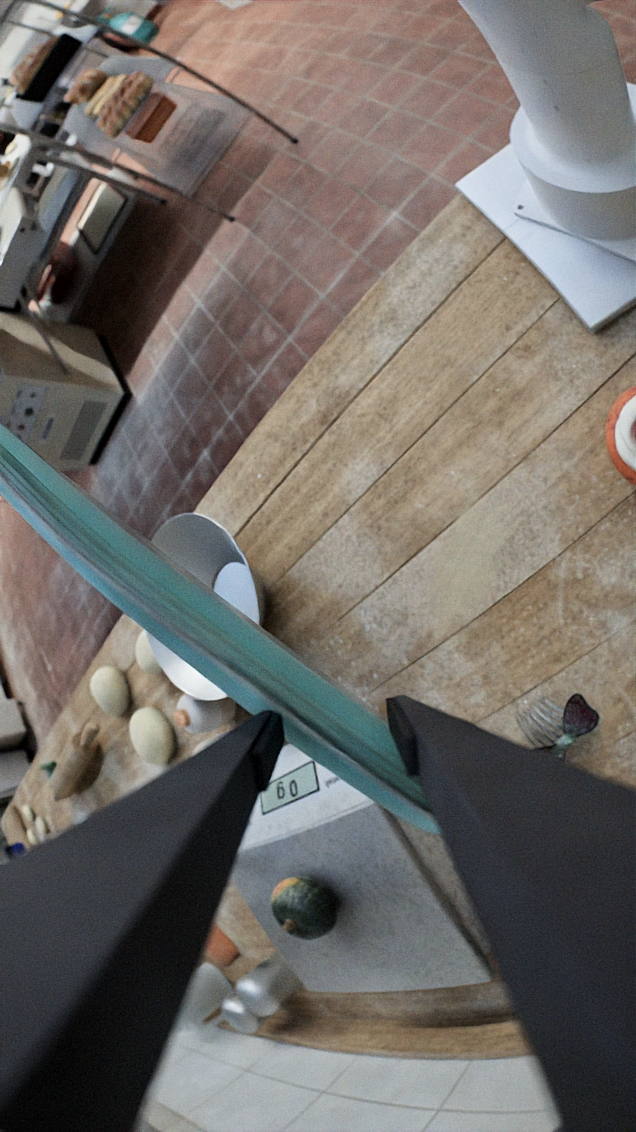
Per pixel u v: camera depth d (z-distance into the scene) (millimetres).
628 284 269
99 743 877
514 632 375
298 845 430
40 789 1221
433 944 336
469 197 337
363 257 1397
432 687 427
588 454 325
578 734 332
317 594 503
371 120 1285
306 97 1445
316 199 1485
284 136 1470
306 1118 313
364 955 387
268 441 530
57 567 3000
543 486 351
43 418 2028
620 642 318
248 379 1761
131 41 828
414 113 1176
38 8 1635
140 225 2231
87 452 2397
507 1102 224
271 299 1660
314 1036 498
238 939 664
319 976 430
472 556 395
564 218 269
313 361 482
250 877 484
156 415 2151
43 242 1962
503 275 346
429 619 425
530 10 92
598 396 313
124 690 750
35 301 1921
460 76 1029
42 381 1853
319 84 1393
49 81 854
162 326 2100
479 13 110
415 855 356
